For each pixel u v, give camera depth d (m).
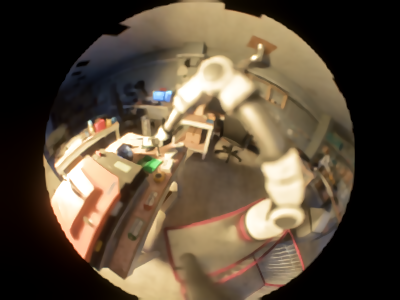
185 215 0.993
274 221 0.154
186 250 0.187
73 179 0.121
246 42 0.806
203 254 0.181
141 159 0.540
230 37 0.801
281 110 2.159
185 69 1.860
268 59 1.092
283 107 1.947
